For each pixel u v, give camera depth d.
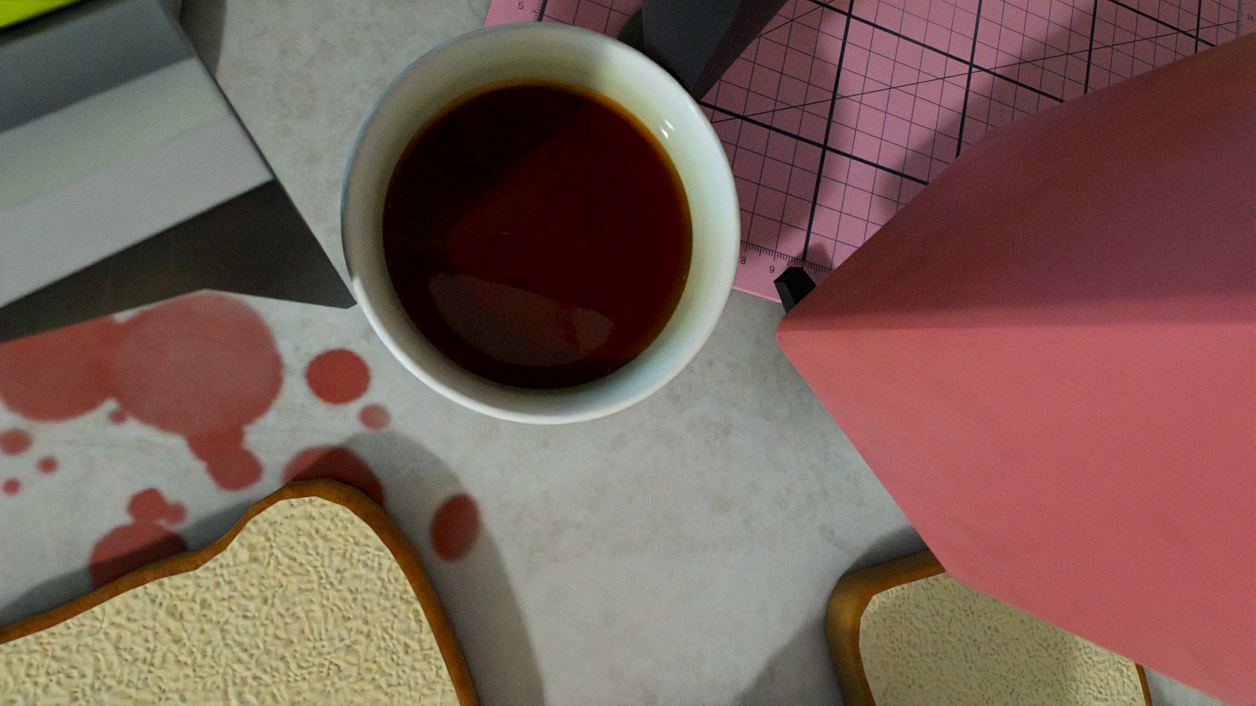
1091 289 0.076
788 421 0.206
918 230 0.129
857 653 0.187
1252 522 0.072
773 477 0.202
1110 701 0.205
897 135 0.224
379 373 0.180
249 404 0.171
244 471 0.169
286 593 0.156
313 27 0.187
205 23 0.180
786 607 0.198
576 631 0.183
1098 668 0.205
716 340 0.203
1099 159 0.103
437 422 0.182
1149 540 0.088
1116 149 0.102
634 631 0.187
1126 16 0.255
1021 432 0.094
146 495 0.163
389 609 0.160
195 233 0.083
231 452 0.169
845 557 0.204
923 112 0.228
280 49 0.184
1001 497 0.110
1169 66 0.114
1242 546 0.076
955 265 0.105
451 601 0.177
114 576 0.160
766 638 0.196
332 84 0.186
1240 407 0.064
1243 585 0.080
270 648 0.154
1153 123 0.101
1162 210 0.080
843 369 0.124
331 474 0.173
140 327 0.168
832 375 0.129
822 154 0.217
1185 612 0.092
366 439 0.177
